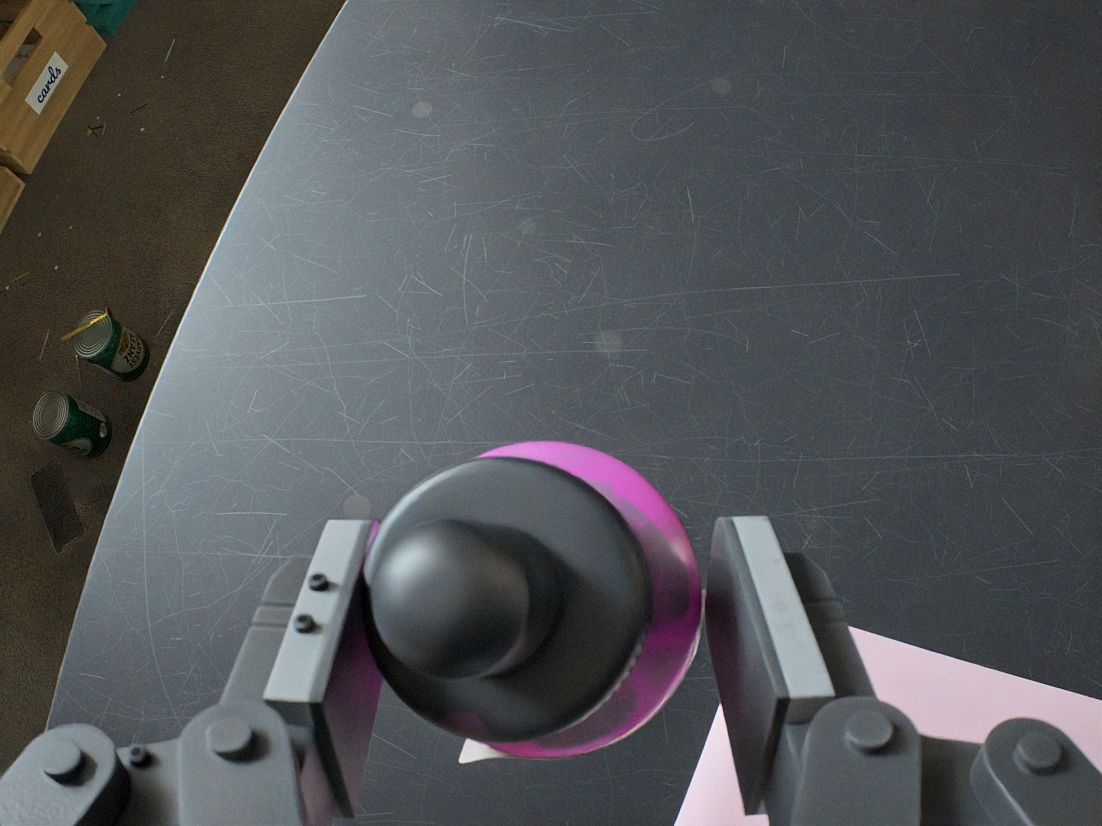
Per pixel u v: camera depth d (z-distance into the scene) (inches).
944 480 9.94
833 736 2.93
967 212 10.88
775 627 3.57
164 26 50.83
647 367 10.65
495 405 10.69
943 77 11.53
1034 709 9.03
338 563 4.04
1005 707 9.09
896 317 10.56
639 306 10.88
